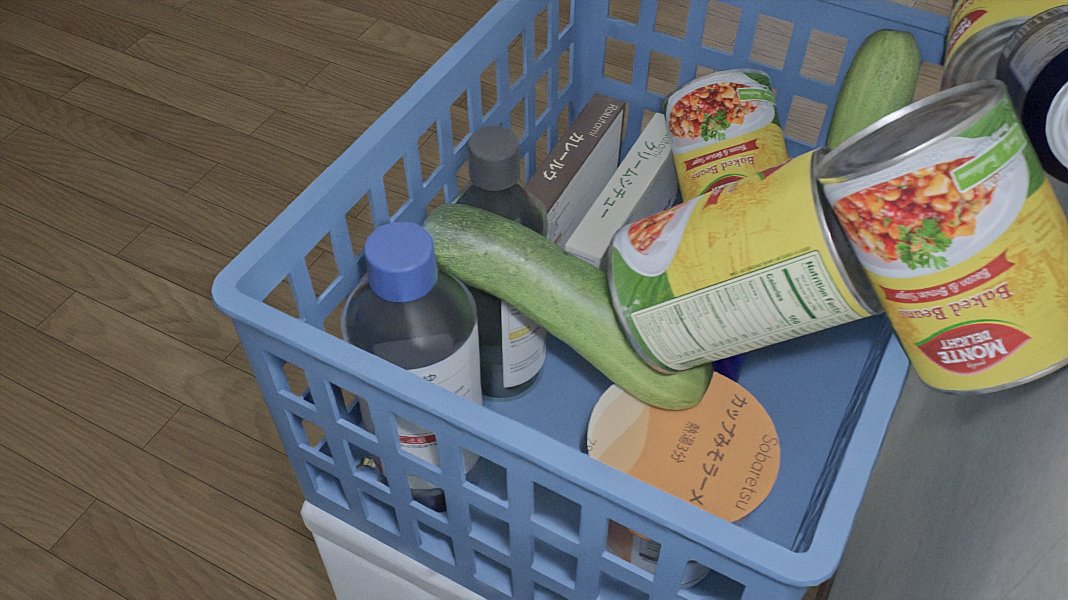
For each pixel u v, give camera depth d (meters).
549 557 0.558
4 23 1.737
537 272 0.475
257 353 0.457
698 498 0.462
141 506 1.103
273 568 1.054
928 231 0.349
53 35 1.713
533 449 0.382
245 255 0.450
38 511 1.099
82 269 1.344
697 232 0.409
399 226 0.446
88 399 1.200
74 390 1.209
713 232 0.403
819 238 0.375
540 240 0.482
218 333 1.269
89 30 1.723
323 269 1.345
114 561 1.059
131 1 1.785
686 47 0.680
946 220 0.345
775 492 0.586
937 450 0.650
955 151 0.338
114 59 1.666
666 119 0.658
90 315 1.289
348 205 0.509
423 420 0.417
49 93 1.604
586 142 0.680
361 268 0.546
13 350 1.250
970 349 0.362
